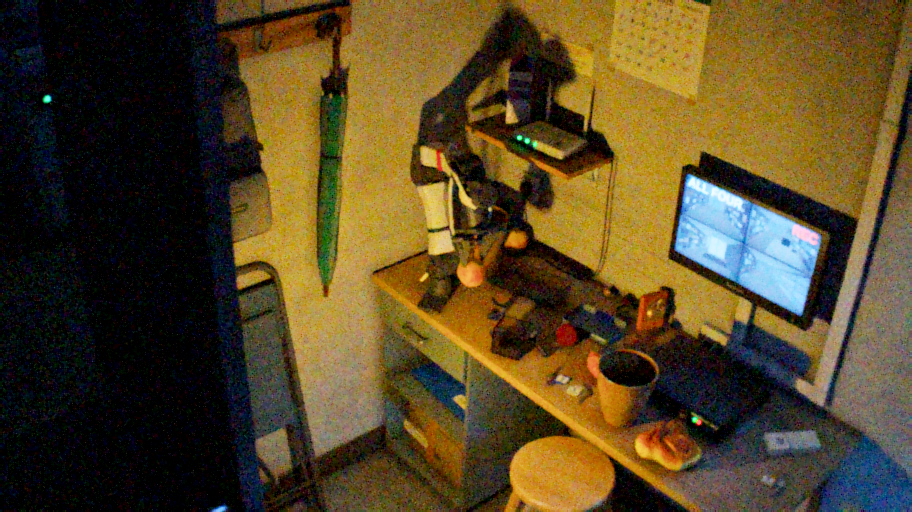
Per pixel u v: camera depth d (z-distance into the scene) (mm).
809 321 2101
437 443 2850
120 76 1408
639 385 2186
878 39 1865
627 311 2605
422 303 2596
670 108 2373
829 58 1972
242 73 2229
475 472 2739
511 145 2611
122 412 2107
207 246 1250
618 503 2863
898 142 1884
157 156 1340
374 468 2985
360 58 2461
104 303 1920
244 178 2087
